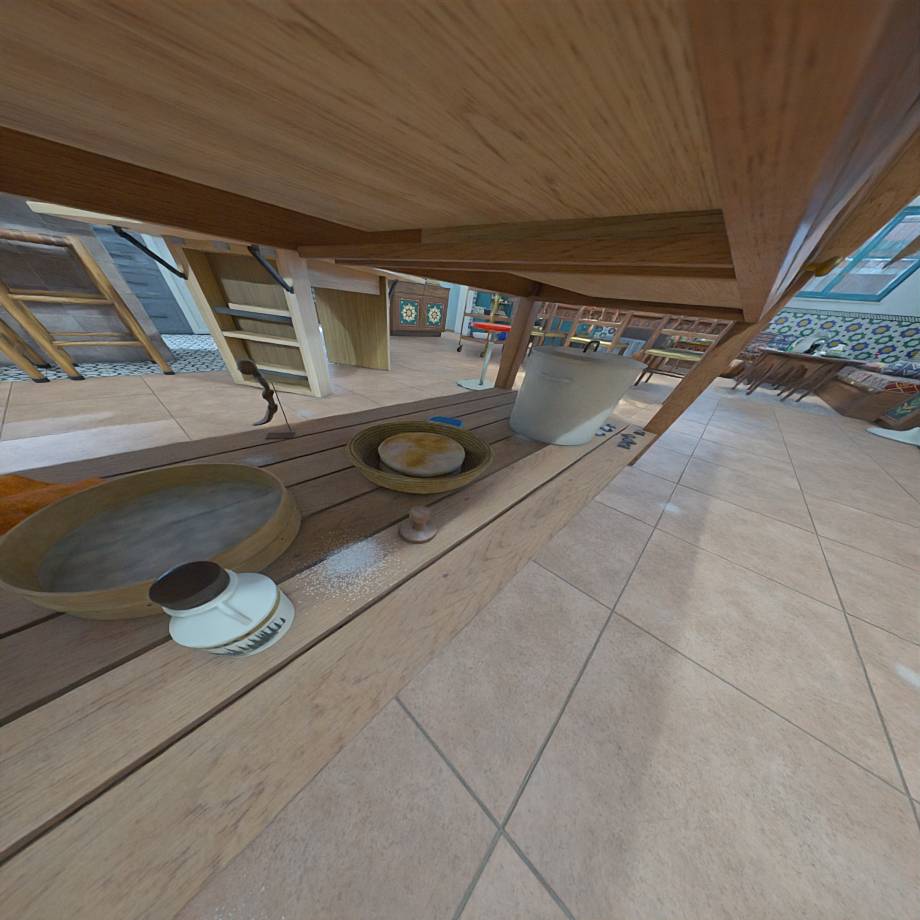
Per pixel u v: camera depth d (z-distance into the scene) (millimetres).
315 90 120
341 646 295
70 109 160
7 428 877
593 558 669
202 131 166
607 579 618
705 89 59
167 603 186
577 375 658
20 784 197
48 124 182
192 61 112
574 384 675
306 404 1337
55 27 104
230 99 133
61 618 289
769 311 703
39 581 297
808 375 2624
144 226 840
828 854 314
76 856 175
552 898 272
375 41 93
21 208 1131
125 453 553
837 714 437
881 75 61
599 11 76
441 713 385
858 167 129
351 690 264
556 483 635
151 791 200
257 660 276
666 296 666
